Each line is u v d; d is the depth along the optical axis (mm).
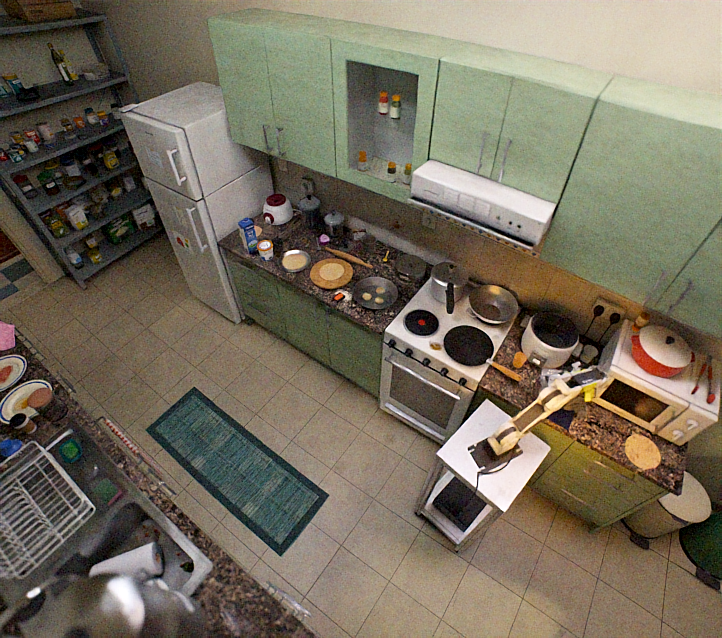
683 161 1108
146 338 3171
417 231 2372
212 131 2223
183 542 1416
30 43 2759
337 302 2242
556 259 1582
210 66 2495
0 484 1537
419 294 2291
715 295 1278
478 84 1330
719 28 1125
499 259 2146
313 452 2574
